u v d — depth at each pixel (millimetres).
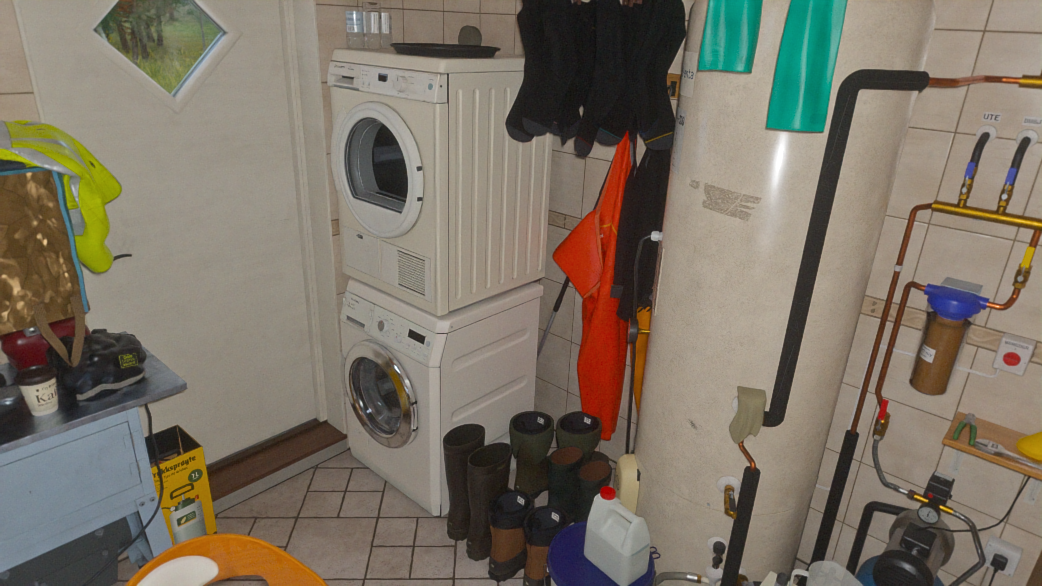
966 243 1860
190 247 2380
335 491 2736
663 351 1969
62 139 1634
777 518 1984
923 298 1970
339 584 2287
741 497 1785
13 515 1643
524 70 2082
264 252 2601
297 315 2797
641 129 1997
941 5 1758
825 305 1715
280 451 2818
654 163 2346
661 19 1826
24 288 1564
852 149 1555
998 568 1959
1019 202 1755
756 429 1749
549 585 2270
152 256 2291
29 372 1649
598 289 2591
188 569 1357
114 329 2267
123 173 2150
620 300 2480
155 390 1794
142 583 1261
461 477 2390
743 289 1720
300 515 2593
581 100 2175
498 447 2375
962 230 1860
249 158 2447
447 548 2463
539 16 2004
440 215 2177
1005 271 1816
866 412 2172
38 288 1586
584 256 2576
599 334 2578
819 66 1269
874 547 2273
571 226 2811
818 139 1543
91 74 2007
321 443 2883
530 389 2798
